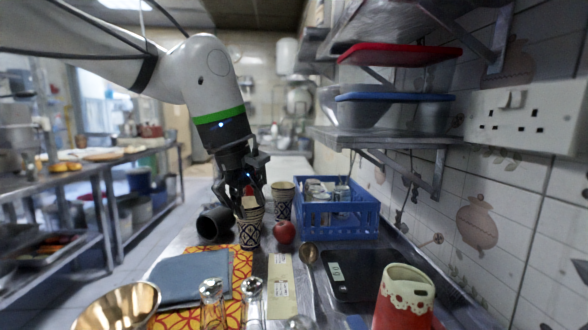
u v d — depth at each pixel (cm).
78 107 375.8
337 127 66.3
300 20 327.6
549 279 30.4
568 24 28.5
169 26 360.0
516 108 31.3
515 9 34.8
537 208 31.8
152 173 382.2
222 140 39.9
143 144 230.1
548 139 27.6
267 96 394.2
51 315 133.9
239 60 379.2
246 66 381.9
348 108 58.0
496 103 34.1
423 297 32.0
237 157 42.8
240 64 380.6
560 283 29.2
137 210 209.3
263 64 383.2
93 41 35.0
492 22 38.6
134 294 37.6
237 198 46.1
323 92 60.5
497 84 37.6
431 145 47.9
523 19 33.7
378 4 40.3
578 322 27.5
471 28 42.6
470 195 42.7
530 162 32.7
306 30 89.6
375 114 59.3
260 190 51.1
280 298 45.6
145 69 40.0
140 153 204.3
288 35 376.9
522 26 33.8
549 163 30.5
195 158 525.8
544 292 30.9
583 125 25.1
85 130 384.9
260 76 386.7
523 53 33.7
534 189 32.2
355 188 82.3
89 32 34.6
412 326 32.5
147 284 37.6
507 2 34.9
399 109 67.0
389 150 72.8
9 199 101.2
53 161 153.6
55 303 142.3
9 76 271.6
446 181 48.6
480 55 36.9
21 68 305.3
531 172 32.6
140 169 282.7
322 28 89.8
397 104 68.1
